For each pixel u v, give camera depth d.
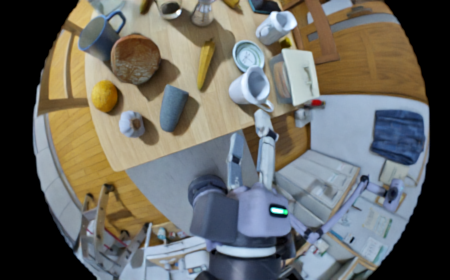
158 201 0.442
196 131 0.271
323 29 0.328
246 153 0.572
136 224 0.830
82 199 0.512
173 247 0.636
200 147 0.479
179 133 0.256
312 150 1.529
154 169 0.417
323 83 1.085
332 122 1.116
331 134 1.167
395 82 0.305
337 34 0.666
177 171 0.458
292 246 0.074
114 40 0.127
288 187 1.162
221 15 0.232
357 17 0.364
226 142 0.520
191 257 0.573
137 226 0.836
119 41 0.105
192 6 0.199
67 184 0.381
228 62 0.268
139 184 0.397
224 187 0.508
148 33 0.180
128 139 0.210
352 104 0.820
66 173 0.403
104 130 0.181
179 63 0.226
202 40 0.233
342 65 0.787
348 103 0.861
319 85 1.146
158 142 0.240
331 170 1.011
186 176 0.476
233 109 0.296
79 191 0.499
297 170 1.238
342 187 0.752
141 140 0.224
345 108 0.911
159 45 0.199
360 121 0.774
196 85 0.251
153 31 0.183
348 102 0.858
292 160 1.505
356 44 0.542
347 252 0.301
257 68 0.193
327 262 0.406
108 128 0.185
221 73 0.267
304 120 1.339
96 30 0.087
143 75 0.173
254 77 0.248
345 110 0.917
